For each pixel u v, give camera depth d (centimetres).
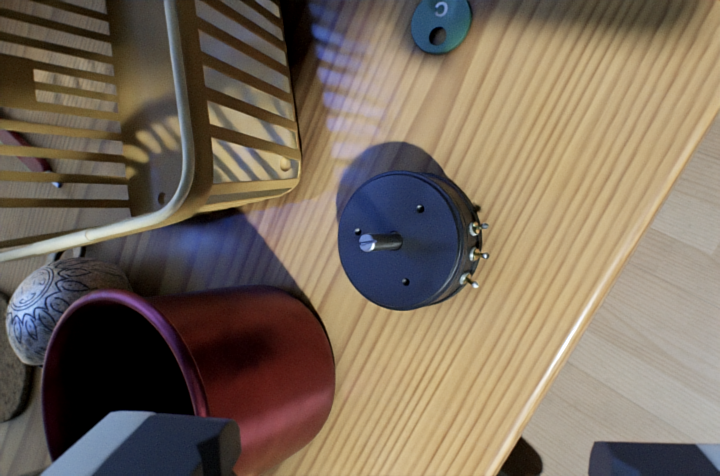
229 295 20.5
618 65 16.6
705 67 15.4
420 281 18.2
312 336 21.4
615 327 83.8
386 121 20.9
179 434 5.7
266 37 20.6
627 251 16.7
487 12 18.7
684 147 15.8
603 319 84.7
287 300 22.1
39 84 24.7
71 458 5.2
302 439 20.8
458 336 19.5
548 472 89.5
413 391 20.5
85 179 25.7
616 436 84.0
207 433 5.7
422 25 19.8
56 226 33.1
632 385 82.7
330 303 22.5
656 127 16.1
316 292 22.8
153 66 27.5
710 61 15.4
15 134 34.6
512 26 18.3
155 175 27.6
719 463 5.1
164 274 27.9
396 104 20.7
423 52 20.0
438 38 19.7
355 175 21.7
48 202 24.3
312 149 22.8
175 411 23.7
